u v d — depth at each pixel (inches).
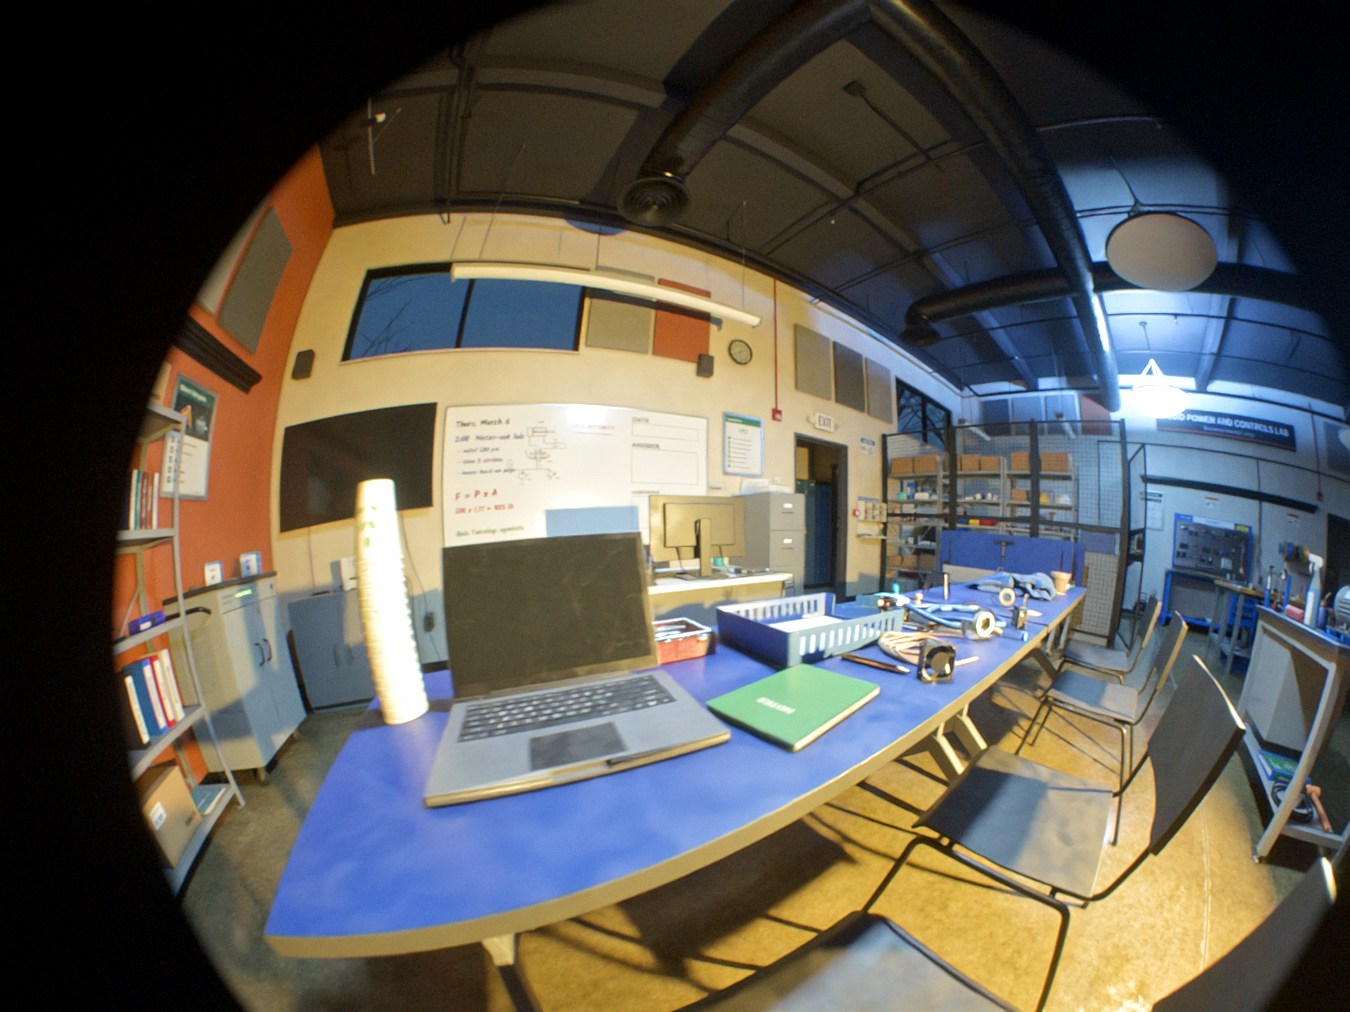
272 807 23.88
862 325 177.43
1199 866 20.23
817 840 44.92
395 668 14.58
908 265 118.61
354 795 8.71
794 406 160.02
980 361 201.97
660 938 29.71
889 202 80.27
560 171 56.64
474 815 10.01
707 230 104.12
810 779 13.71
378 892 5.49
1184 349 84.85
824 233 104.94
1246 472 87.99
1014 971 21.09
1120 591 110.69
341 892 4.71
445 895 6.51
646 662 23.34
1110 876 27.37
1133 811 36.22
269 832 19.42
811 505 241.84
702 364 125.48
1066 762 53.51
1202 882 17.76
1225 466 101.41
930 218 83.96
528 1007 13.65
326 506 60.67
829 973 13.96
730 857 42.16
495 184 51.32
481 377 85.12
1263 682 28.35
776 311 143.30
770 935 30.76
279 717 35.28
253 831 16.94
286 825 23.07
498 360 86.71
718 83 25.42
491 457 93.93
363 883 5.47
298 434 47.84
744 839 11.35
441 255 59.63
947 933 28.11
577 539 21.89
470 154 33.19
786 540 134.79
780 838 45.56
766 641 27.13
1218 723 10.12
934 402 235.81
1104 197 35.18
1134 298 76.02
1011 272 101.59
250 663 28.02
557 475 108.30
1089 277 63.25
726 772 14.21
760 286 135.29
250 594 29.56
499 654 18.71
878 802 51.75
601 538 22.71
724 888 37.17
